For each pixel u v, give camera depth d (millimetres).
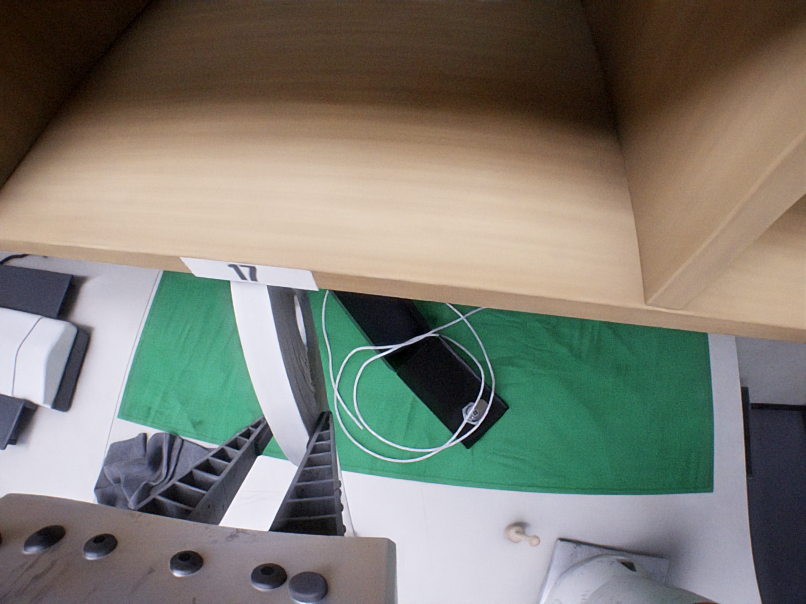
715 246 82
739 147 68
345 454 522
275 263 118
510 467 513
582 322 593
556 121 142
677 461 504
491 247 120
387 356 567
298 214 125
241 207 127
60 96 156
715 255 85
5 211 131
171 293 619
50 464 500
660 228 105
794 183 60
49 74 148
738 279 115
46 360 489
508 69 154
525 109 144
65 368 530
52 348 500
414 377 545
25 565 55
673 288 101
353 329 593
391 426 537
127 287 625
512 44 162
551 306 118
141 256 124
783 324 108
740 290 114
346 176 131
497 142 137
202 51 167
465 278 116
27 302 576
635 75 121
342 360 575
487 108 144
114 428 529
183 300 614
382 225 123
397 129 139
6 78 132
